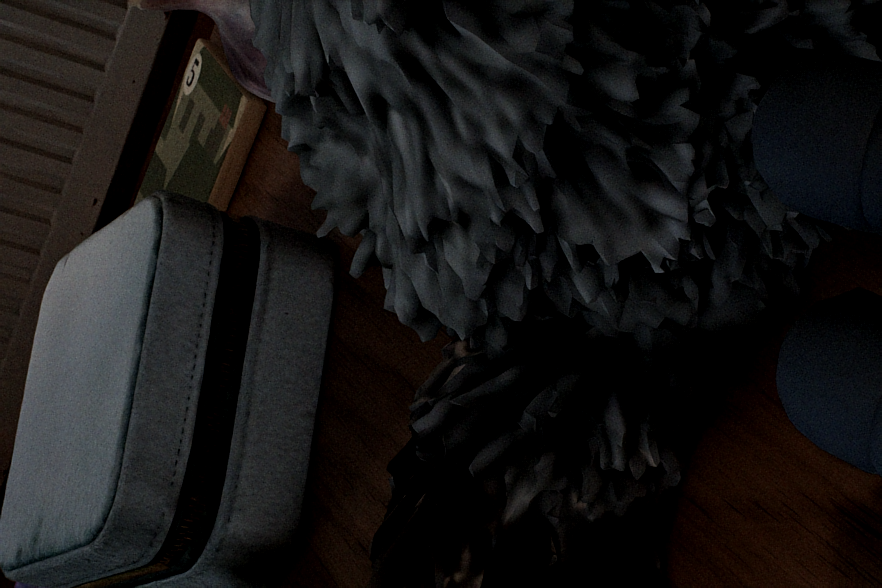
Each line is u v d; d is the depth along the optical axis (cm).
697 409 37.1
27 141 213.6
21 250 216.6
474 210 33.6
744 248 34.9
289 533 53.7
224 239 54.7
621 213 33.2
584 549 36.5
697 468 38.7
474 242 34.1
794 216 33.3
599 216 33.2
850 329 16.6
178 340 53.2
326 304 55.6
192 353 53.4
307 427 54.5
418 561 37.0
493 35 32.2
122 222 56.6
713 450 38.4
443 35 32.7
